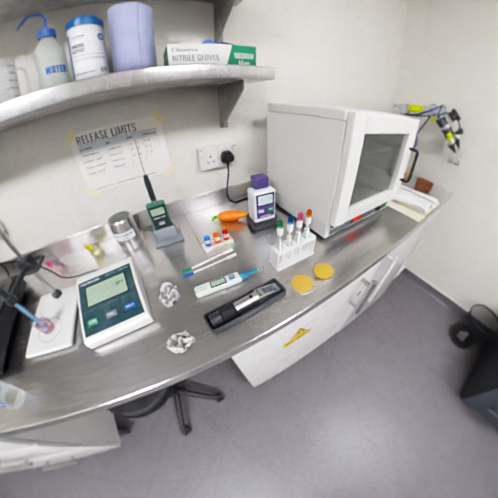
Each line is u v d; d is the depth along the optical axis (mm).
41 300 352
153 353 324
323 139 484
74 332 321
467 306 1116
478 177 881
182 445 595
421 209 784
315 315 575
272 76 442
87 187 502
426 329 1138
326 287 487
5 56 171
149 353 323
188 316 407
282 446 636
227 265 546
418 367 925
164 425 665
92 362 278
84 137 427
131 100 457
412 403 750
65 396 202
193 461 536
